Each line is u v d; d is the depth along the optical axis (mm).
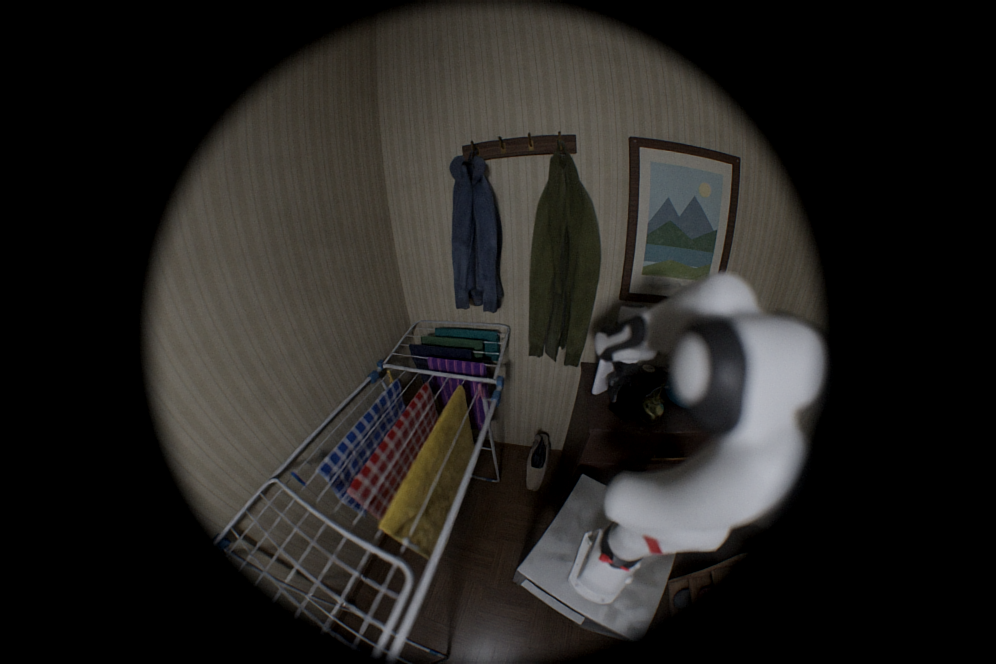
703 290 208
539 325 822
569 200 580
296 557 422
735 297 175
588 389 824
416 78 573
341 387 735
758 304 600
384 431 719
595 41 368
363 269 807
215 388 320
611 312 851
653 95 418
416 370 864
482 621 546
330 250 643
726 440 143
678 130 452
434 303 1066
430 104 627
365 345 856
